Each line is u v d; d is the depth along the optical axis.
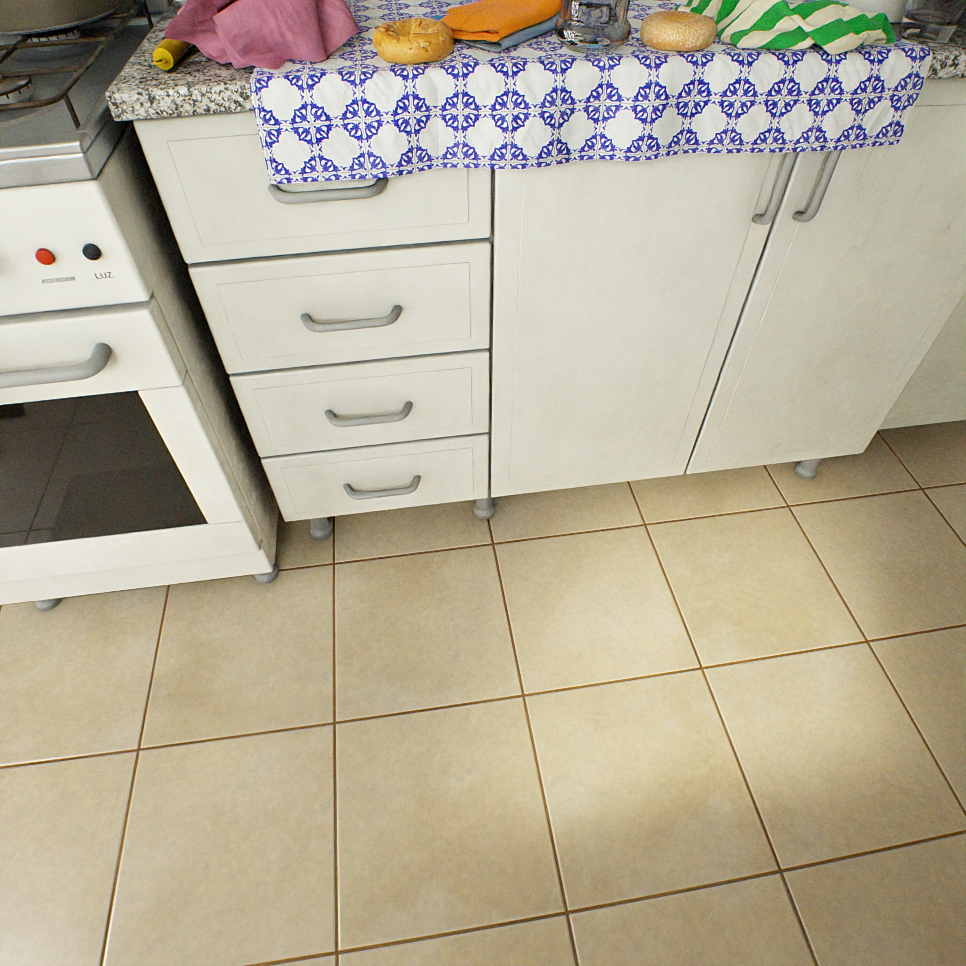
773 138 0.750
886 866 0.934
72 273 0.693
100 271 0.697
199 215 0.753
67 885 0.921
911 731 1.066
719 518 1.369
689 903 0.908
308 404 0.998
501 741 1.063
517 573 1.280
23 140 0.601
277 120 0.660
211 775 1.027
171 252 0.820
